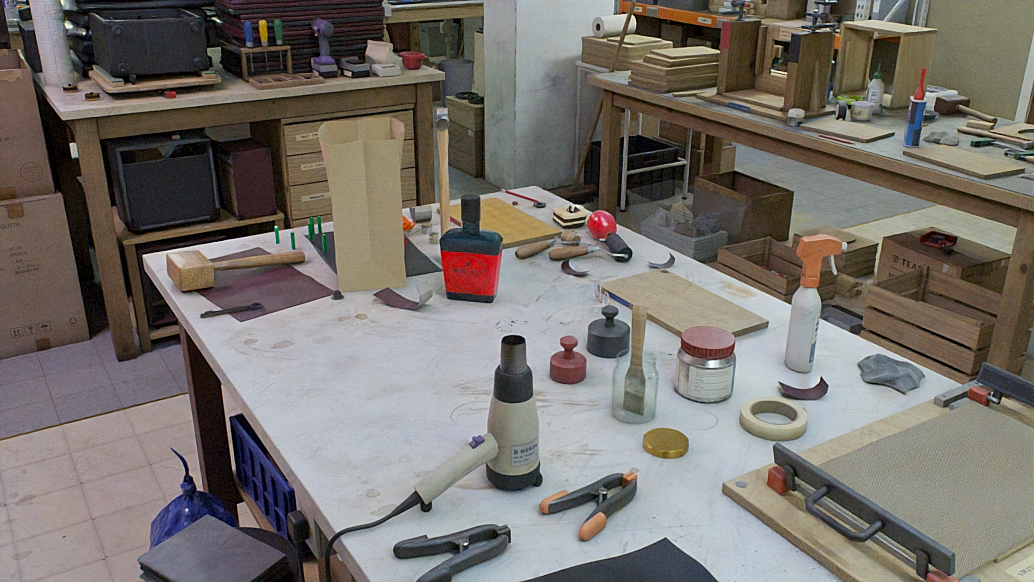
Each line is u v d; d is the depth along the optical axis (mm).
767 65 4167
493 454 1396
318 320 1979
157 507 2773
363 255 2103
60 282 3642
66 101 3313
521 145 5447
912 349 3638
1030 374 3552
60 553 2584
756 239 4765
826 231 4522
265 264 2222
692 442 1554
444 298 2087
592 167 5494
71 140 6666
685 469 1482
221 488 2521
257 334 1917
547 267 2258
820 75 3879
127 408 3289
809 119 3848
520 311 2025
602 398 1685
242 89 3525
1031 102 5651
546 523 1355
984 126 3694
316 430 1582
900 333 3537
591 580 1243
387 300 2052
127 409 3285
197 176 3580
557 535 1331
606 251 2288
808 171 6043
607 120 4756
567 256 2293
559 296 2100
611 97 4693
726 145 5594
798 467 1346
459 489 1430
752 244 4432
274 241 2413
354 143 2003
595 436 1569
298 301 2066
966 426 1545
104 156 4476
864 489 1382
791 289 4030
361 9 3888
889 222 5137
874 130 3616
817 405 1666
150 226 3542
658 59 4368
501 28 5288
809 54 3804
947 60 6048
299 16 3765
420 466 1486
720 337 1671
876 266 4545
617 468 1483
